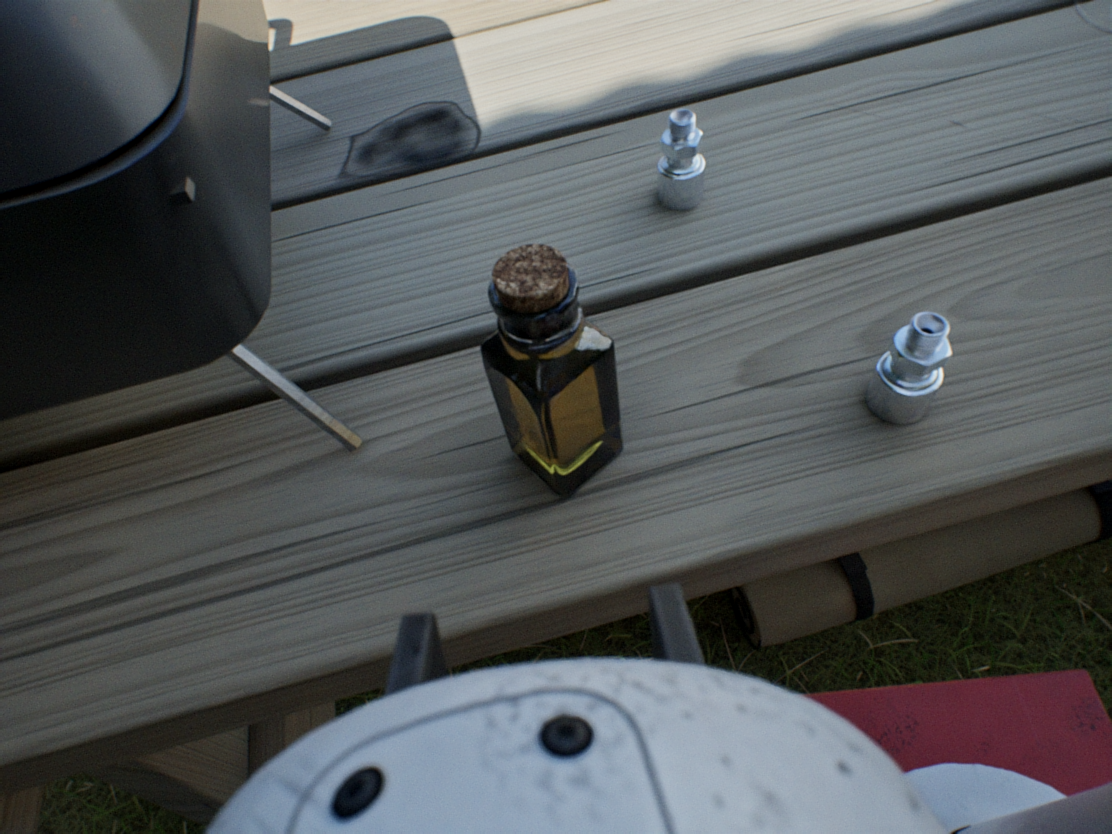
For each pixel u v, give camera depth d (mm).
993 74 426
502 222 404
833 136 411
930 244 355
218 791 609
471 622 274
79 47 175
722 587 302
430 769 56
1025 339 317
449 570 287
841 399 311
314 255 407
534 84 479
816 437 302
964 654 931
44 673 283
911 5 478
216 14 259
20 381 239
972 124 403
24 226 187
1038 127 395
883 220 370
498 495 304
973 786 274
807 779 56
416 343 360
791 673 950
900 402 288
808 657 959
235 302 247
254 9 353
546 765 54
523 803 51
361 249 405
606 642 1004
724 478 296
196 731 287
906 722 356
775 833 50
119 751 284
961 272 343
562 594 276
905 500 281
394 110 482
